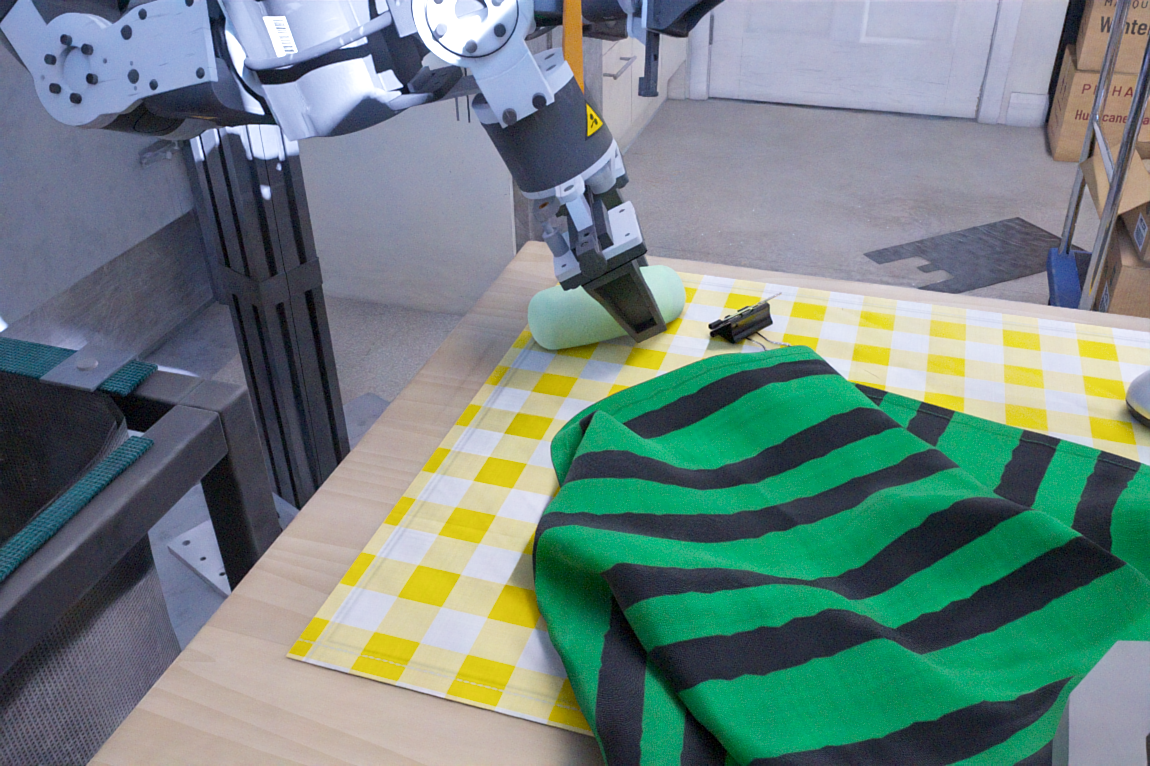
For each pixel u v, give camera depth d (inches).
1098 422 20.14
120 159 83.90
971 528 16.37
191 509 44.70
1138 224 76.70
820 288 25.07
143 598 20.47
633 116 123.03
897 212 114.61
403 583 16.75
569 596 16.01
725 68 145.84
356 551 17.47
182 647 38.06
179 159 90.72
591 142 20.30
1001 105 136.99
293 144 32.96
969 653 15.22
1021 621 15.57
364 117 20.31
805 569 16.76
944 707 14.00
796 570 16.72
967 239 108.22
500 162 86.76
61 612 16.49
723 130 137.92
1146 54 66.10
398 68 20.12
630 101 120.67
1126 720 7.18
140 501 17.90
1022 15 130.56
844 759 13.40
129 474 18.09
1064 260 89.66
